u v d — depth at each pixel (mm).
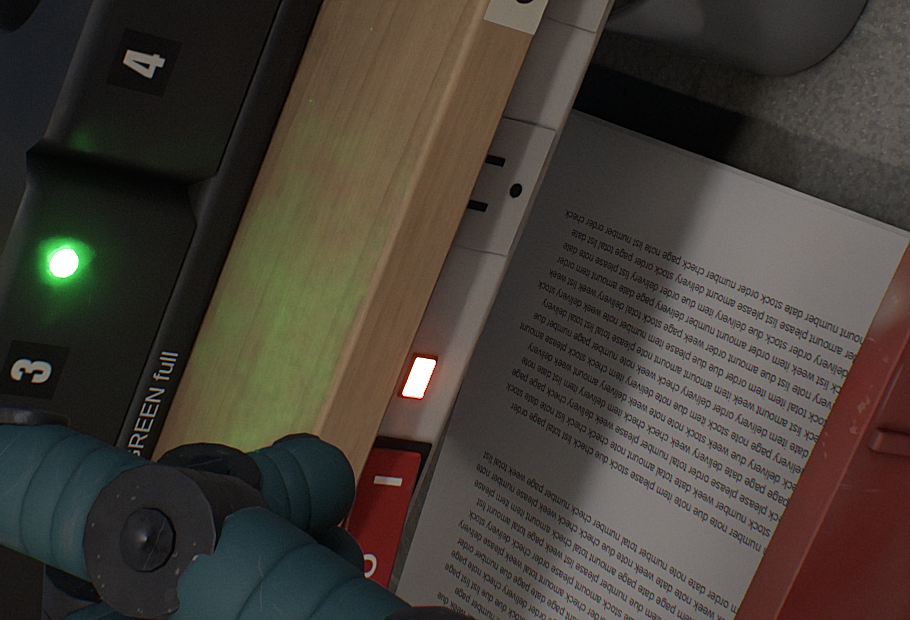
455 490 751
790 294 644
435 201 445
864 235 625
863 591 518
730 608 636
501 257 484
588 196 727
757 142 692
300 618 205
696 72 722
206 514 212
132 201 471
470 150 446
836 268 631
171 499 214
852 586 515
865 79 660
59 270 461
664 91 733
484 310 487
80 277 467
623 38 756
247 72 473
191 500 213
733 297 662
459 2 440
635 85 746
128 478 216
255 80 476
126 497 216
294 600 206
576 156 737
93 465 221
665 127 729
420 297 452
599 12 474
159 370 488
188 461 261
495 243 480
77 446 224
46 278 462
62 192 458
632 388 690
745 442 645
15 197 458
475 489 742
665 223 694
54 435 226
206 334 491
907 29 651
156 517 213
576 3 469
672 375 676
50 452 224
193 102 468
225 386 480
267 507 226
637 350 692
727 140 703
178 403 495
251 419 469
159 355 487
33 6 504
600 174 725
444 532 751
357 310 446
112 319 476
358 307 446
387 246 443
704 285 674
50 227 458
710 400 661
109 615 228
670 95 730
